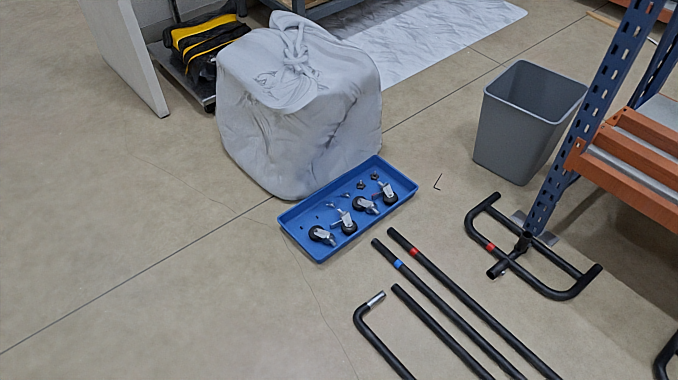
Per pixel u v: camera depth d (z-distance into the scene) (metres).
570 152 1.166
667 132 1.130
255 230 1.437
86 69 2.018
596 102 1.052
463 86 1.924
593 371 1.145
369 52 2.097
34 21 2.296
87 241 1.412
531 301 1.272
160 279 1.323
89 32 2.224
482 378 1.118
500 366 1.142
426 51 2.100
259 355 1.175
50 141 1.712
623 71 0.973
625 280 1.314
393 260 1.335
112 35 1.701
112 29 1.656
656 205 1.055
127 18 1.487
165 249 1.391
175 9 2.057
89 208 1.498
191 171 1.606
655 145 1.151
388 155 1.655
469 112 1.812
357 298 1.280
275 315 1.248
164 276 1.329
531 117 1.345
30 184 1.569
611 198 1.516
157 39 2.166
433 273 1.314
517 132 1.414
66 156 1.659
